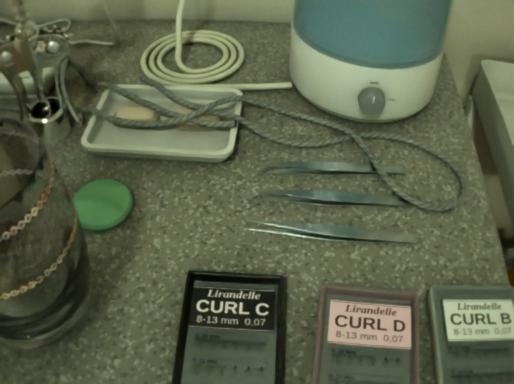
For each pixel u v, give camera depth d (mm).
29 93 481
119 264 358
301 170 423
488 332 308
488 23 560
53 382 294
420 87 443
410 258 368
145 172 418
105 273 352
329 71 435
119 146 415
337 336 308
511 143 462
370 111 434
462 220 393
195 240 374
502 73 565
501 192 755
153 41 555
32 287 241
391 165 428
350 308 321
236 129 431
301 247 373
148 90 470
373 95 423
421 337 325
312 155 436
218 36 555
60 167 420
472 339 305
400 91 436
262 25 581
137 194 402
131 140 438
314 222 388
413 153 442
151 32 568
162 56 525
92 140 432
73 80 505
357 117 455
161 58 522
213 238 376
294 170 423
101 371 302
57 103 445
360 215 394
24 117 435
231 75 511
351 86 434
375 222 390
